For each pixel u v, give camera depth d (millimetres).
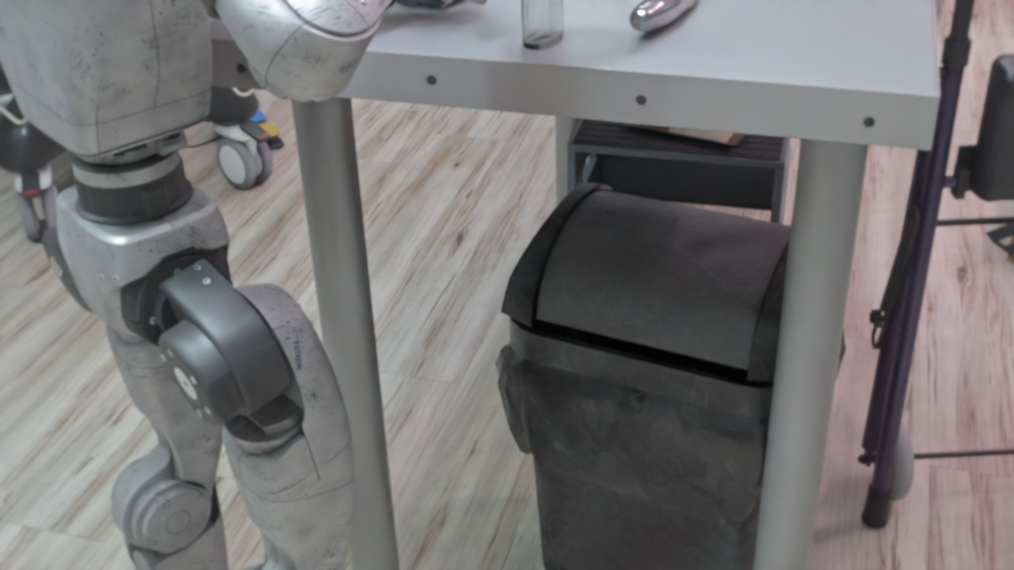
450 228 2533
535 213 2578
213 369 939
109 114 880
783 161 1862
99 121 880
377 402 1392
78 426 1992
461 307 2270
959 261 2360
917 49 1015
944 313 2205
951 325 2171
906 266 1561
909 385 2023
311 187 1234
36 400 2057
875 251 2402
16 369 2138
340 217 1249
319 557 1105
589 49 1036
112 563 1719
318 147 1205
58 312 2296
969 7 1336
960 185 1454
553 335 1420
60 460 1918
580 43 1049
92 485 1865
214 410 951
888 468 1682
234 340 947
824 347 1165
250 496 1054
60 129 906
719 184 2164
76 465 1907
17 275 2419
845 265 1123
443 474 1864
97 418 2010
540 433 1491
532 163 2785
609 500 1533
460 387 2055
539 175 2732
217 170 2803
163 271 978
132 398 1233
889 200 2583
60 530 1780
